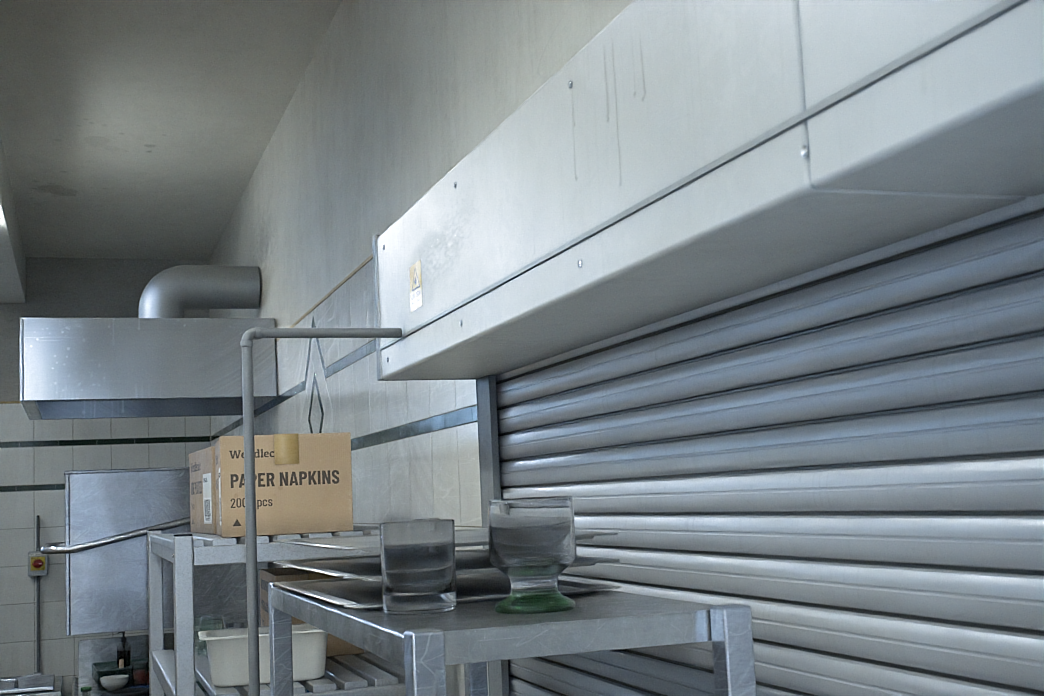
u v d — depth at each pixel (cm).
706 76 104.7
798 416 127.7
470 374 214.8
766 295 134.2
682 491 151.7
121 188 567.9
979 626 103.6
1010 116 74.0
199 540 243.1
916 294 109.7
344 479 259.3
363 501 340.5
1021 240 97.2
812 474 125.3
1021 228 97.3
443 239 179.9
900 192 93.1
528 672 204.0
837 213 98.7
